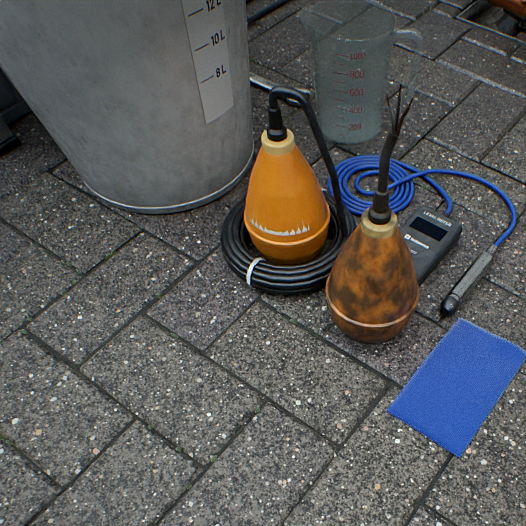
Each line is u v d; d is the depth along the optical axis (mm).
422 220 557
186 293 534
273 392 481
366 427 467
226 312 524
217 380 484
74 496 426
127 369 487
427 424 466
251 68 739
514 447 461
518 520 429
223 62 469
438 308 534
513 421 474
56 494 429
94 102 439
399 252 411
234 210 546
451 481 444
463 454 456
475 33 806
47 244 560
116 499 426
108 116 453
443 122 688
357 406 477
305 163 462
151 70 424
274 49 765
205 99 480
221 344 504
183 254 562
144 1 376
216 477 439
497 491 441
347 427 466
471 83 738
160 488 432
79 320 514
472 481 444
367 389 486
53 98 441
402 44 781
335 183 469
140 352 496
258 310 526
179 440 453
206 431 458
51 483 433
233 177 595
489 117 698
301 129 672
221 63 467
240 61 499
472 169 644
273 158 440
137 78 426
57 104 447
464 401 479
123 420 461
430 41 789
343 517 426
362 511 429
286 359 499
